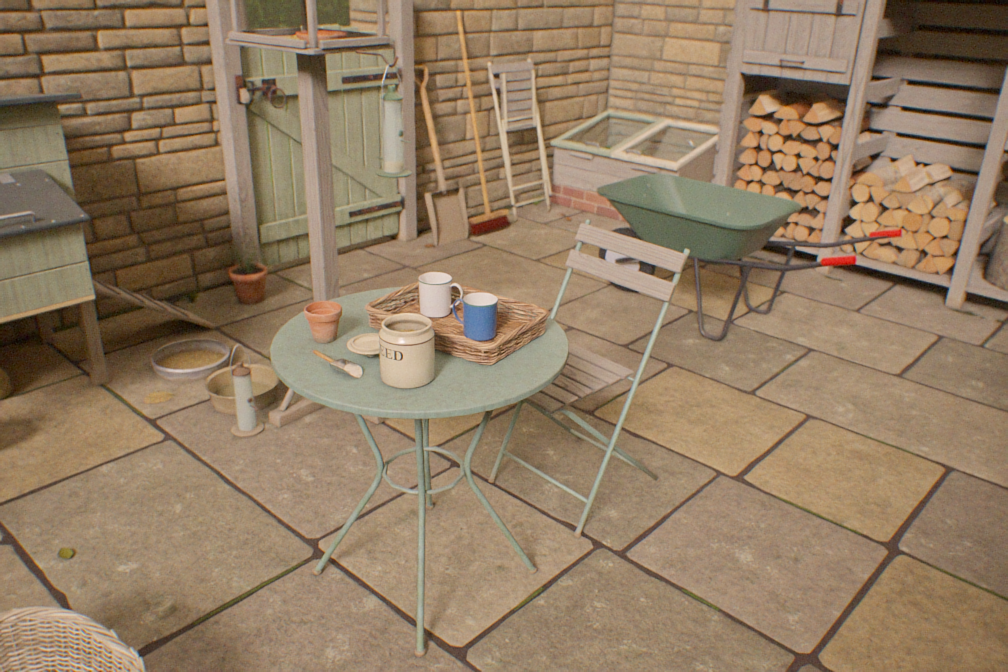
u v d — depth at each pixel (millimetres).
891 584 2314
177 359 3465
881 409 3243
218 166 4059
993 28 4310
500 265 4669
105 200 3717
